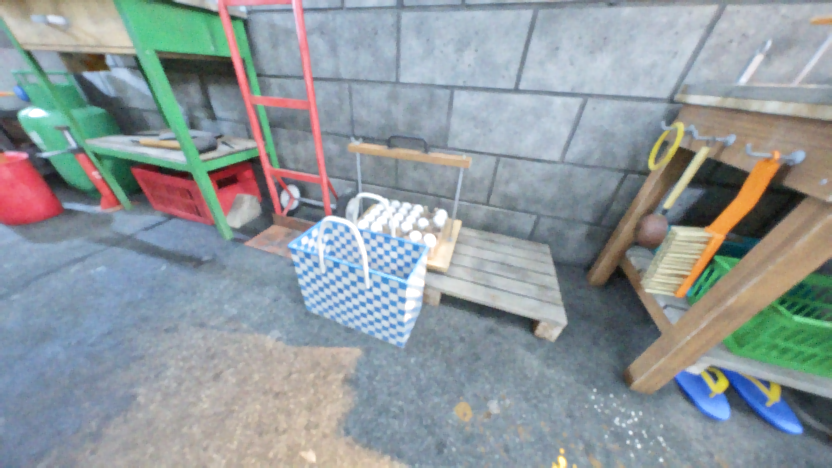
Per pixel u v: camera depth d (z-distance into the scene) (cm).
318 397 56.2
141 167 115.9
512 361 65.5
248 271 90.0
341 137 105.5
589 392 59.7
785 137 38.8
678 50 61.4
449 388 59.1
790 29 54.4
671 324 58.5
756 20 55.3
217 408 53.6
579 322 77.1
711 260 76.9
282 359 63.2
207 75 112.2
